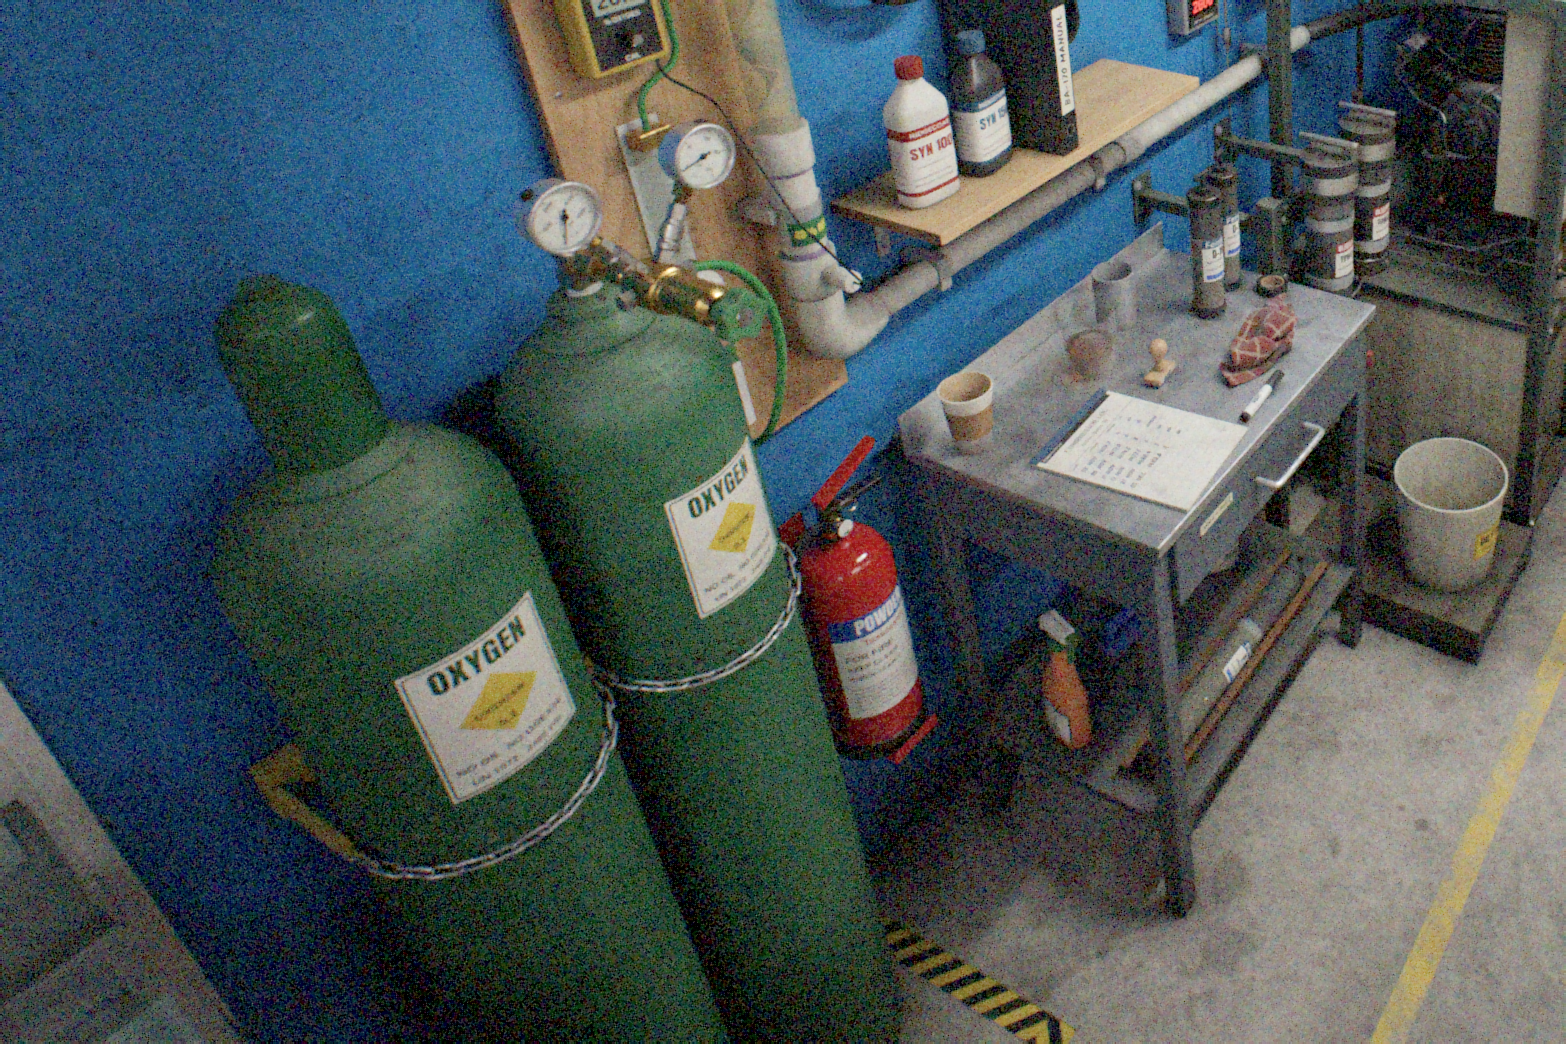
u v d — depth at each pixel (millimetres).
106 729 1142
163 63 1079
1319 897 2153
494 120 1342
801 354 1776
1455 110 3028
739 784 1527
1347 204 2365
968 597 2071
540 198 1097
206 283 1140
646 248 1517
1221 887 2170
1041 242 2261
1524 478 2827
